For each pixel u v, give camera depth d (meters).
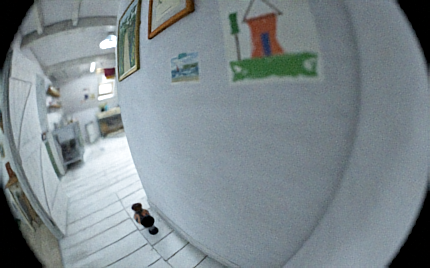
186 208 0.681
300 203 0.279
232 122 0.347
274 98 0.266
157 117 0.578
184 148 0.509
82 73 2.618
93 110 3.792
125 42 0.638
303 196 0.271
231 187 0.414
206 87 0.367
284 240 0.333
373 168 0.085
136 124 0.783
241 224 0.439
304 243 0.284
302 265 0.176
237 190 0.402
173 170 0.622
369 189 0.081
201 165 0.474
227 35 0.282
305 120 0.237
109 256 0.567
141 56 0.554
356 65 0.140
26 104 0.379
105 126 3.824
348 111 0.175
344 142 0.191
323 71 0.188
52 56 0.881
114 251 0.641
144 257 0.681
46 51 0.638
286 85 0.243
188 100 0.424
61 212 0.665
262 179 0.336
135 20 0.514
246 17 0.240
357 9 0.067
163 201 0.908
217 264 0.685
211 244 0.677
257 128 0.309
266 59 0.250
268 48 0.239
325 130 0.214
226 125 0.361
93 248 0.563
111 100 4.281
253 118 0.309
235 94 0.320
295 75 0.225
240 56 0.282
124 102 0.858
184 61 0.388
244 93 0.305
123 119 0.976
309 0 0.145
